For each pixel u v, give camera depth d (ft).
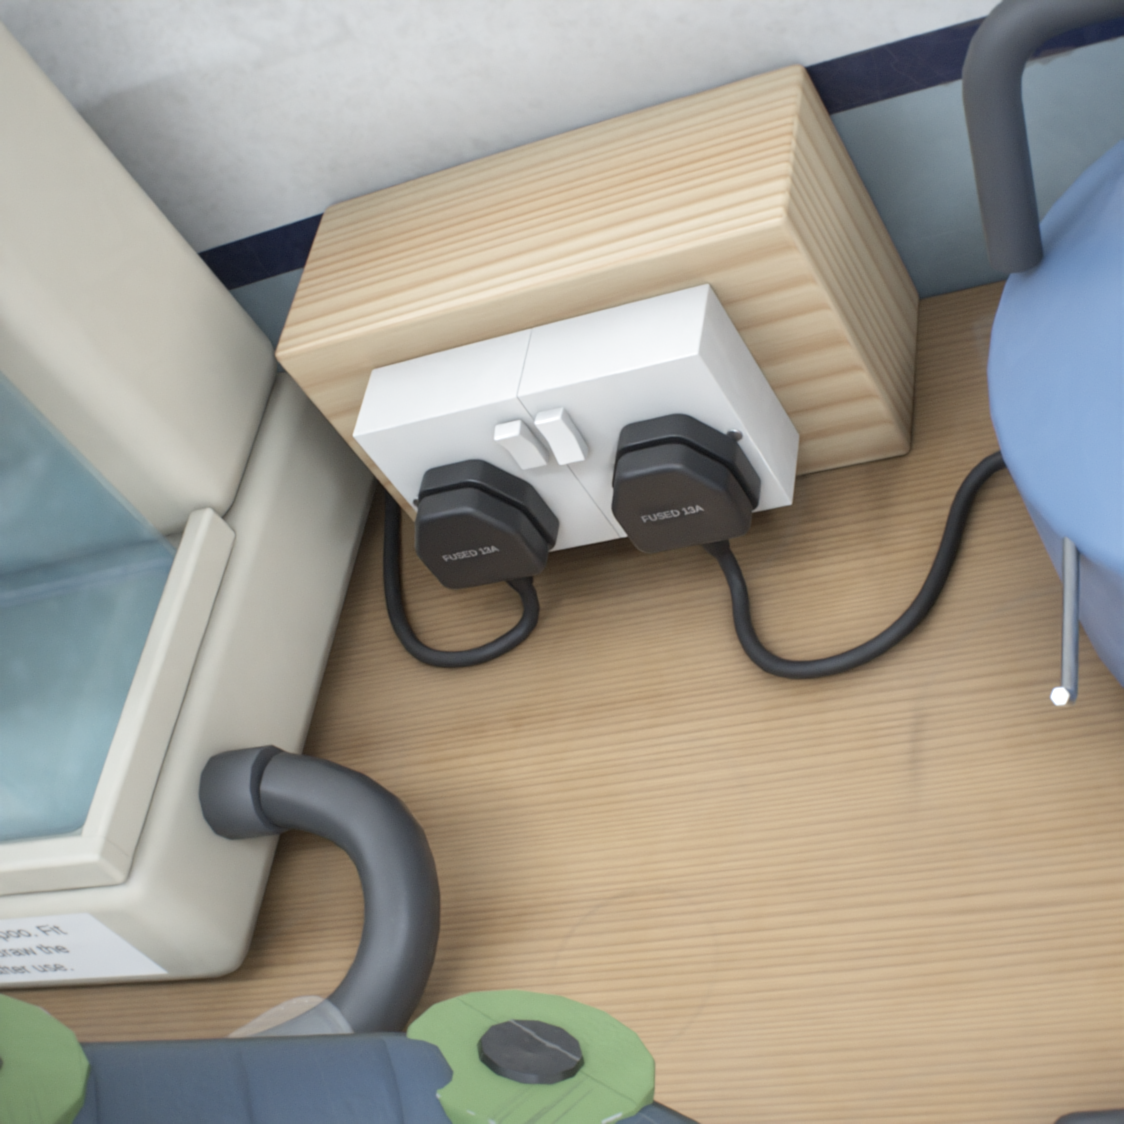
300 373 2.451
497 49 2.344
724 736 2.260
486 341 2.335
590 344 2.232
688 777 2.248
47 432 2.366
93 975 2.404
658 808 2.242
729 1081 1.972
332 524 2.671
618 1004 2.099
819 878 2.073
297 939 2.392
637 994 2.095
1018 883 1.948
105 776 2.208
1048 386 1.808
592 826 2.274
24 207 2.204
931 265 2.515
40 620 2.589
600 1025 0.351
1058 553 1.835
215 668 2.392
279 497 2.569
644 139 2.325
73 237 2.276
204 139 2.546
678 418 2.209
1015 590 2.179
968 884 1.977
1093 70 2.212
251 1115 0.312
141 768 2.230
